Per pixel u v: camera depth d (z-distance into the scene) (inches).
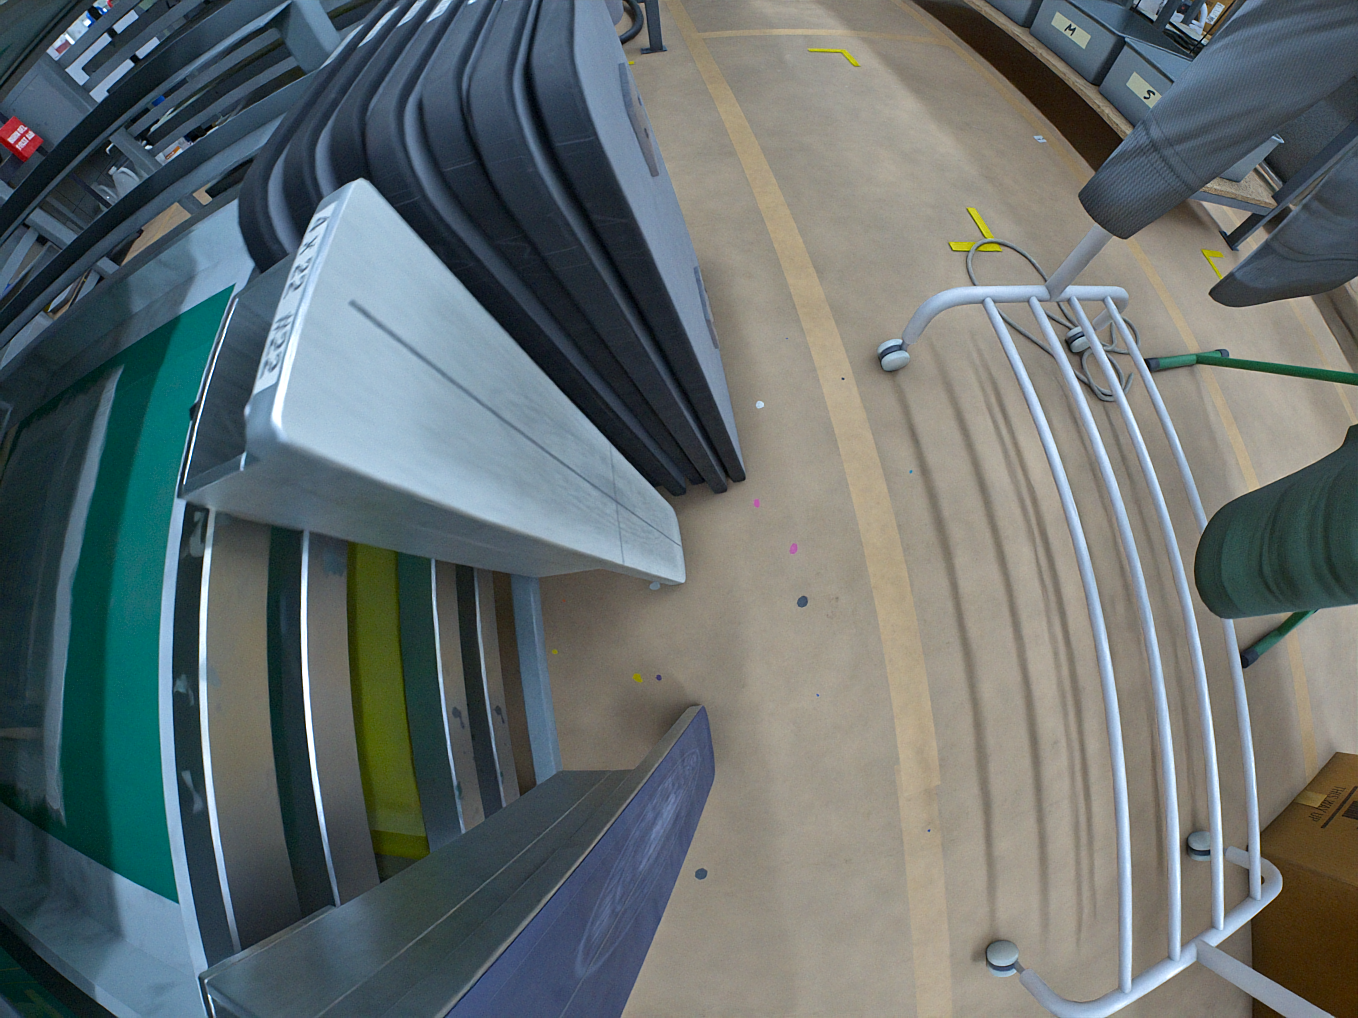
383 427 4.86
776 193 32.71
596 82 7.05
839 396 26.75
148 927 3.98
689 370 13.35
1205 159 4.62
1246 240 30.93
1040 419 18.16
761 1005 15.68
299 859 5.82
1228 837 14.32
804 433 26.18
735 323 28.82
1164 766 12.45
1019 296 20.37
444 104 5.63
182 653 4.75
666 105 38.25
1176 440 17.14
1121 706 19.10
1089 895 15.36
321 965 3.04
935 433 25.64
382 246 5.06
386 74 6.34
